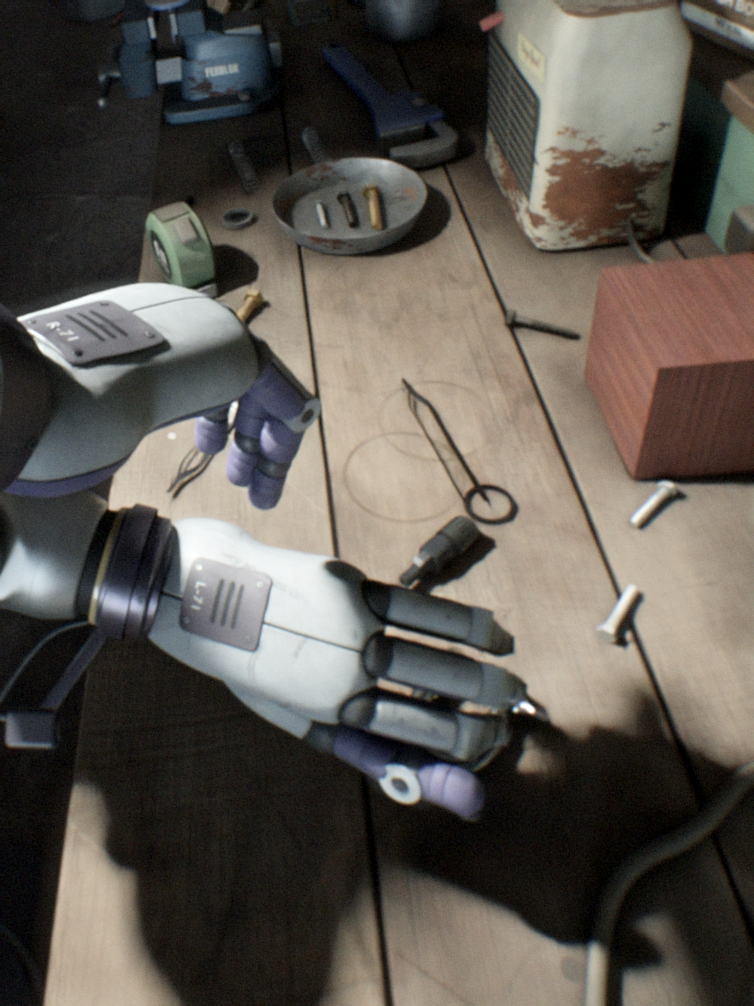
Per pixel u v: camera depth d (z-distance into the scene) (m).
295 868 0.414
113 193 2.825
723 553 0.501
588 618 0.487
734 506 0.524
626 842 0.395
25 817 1.309
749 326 0.506
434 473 0.589
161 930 0.403
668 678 0.451
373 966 0.376
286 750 0.460
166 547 0.409
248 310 0.755
